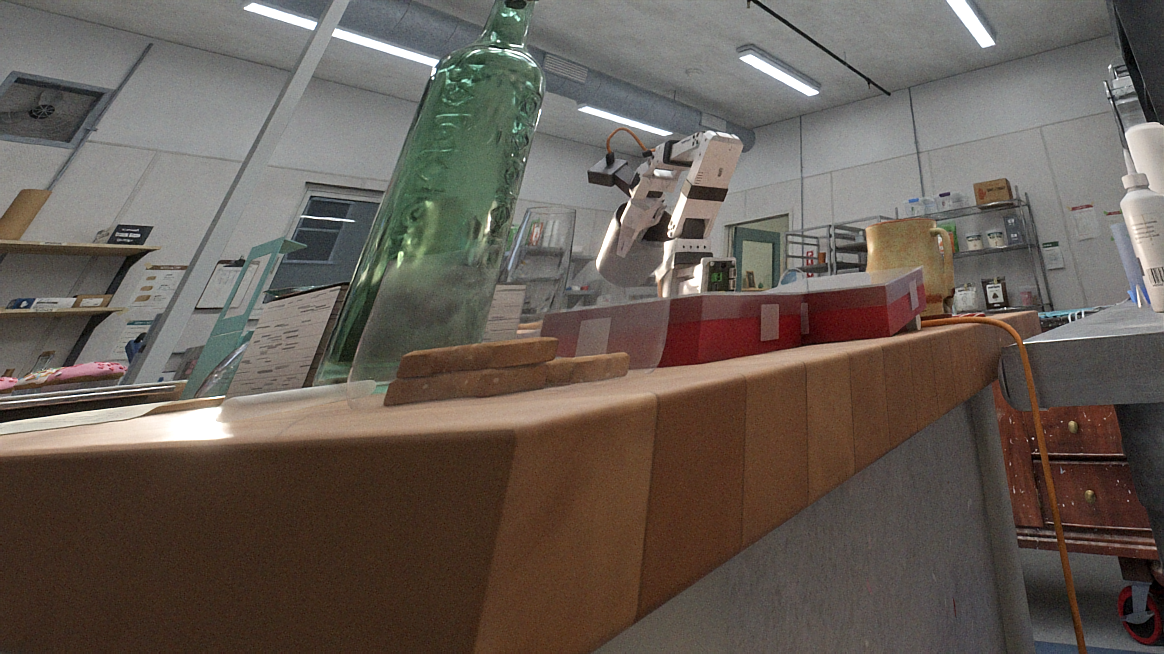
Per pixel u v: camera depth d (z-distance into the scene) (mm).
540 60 4175
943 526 431
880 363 238
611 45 4634
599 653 168
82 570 127
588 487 107
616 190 7008
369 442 112
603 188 6844
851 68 5173
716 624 202
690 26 4479
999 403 1962
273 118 2599
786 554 261
